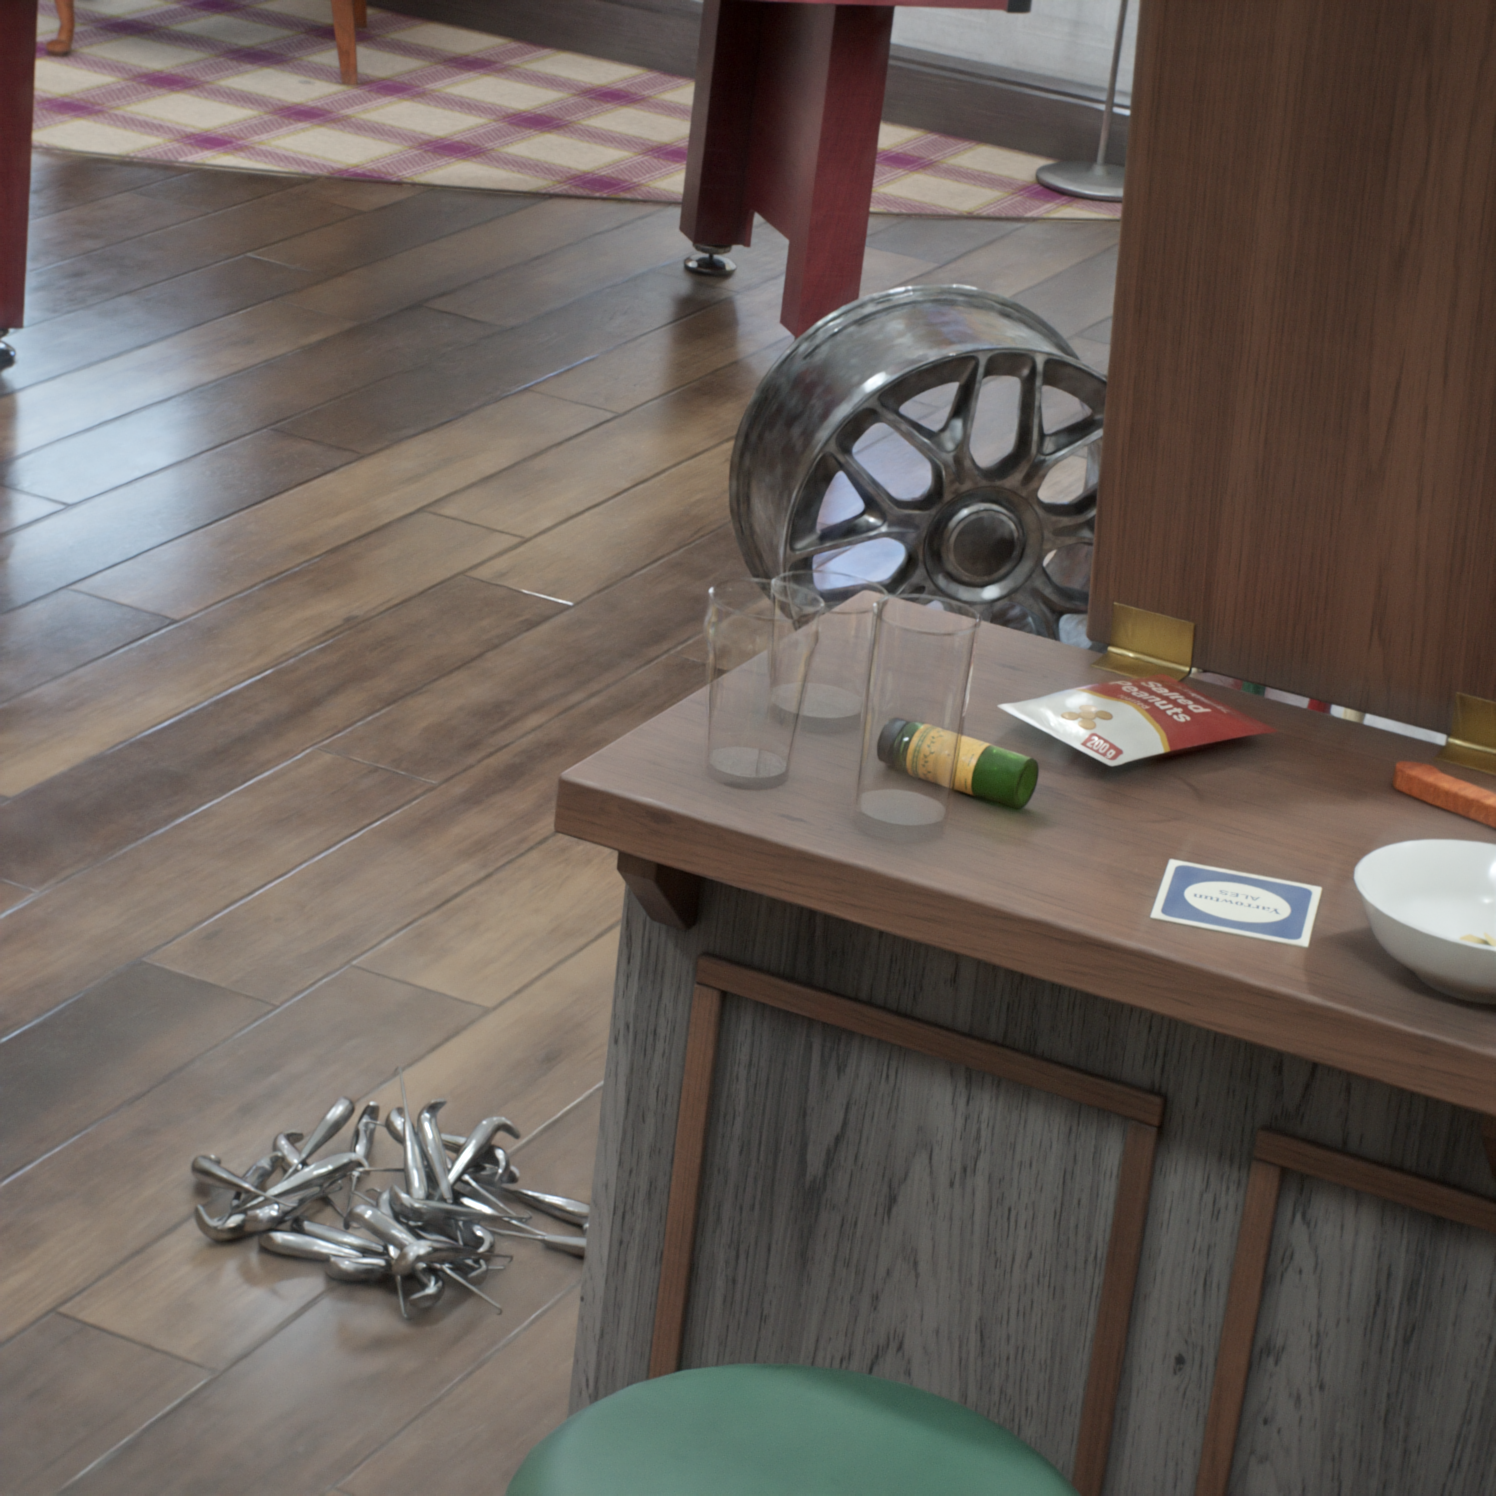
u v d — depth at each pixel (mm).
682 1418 2400
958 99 8360
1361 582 2773
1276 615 2815
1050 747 2710
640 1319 2780
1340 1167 2502
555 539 5873
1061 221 7863
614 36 8666
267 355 6532
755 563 5439
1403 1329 2525
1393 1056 2377
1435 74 2588
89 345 6478
